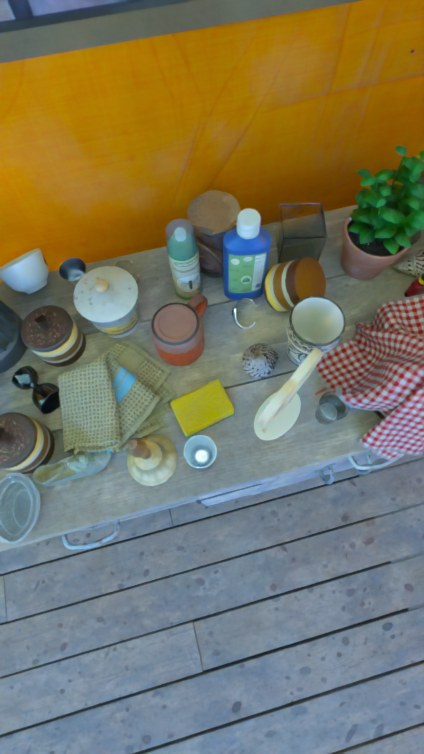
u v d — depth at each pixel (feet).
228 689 4.238
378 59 2.234
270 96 2.269
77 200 2.583
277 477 3.027
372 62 2.241
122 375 2.245
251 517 4.821
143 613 4.478
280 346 2.431
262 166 2.715
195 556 4.676
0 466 1.950
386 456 2.285
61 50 1.801
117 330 2.318
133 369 2.318
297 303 2.068
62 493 2.145
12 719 4.153
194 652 4.351
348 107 2.470
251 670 4.295
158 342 2.163
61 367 2.388
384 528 4.775
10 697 4.216
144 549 4.702
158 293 2.561
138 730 4.121
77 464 2.056
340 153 2.792
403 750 4.064
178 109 2.200
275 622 4.447
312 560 4.660
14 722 4.144
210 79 2.096
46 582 4.586
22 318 2.501
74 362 2.399
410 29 2.127
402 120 2.672
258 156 2.630
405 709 4.178
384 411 2.103
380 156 2.918
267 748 4.070
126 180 2.540
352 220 2.430
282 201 3.077
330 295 2.550
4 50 1.746
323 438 2.244
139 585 4.603
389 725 4.133
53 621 4.454
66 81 1.929
